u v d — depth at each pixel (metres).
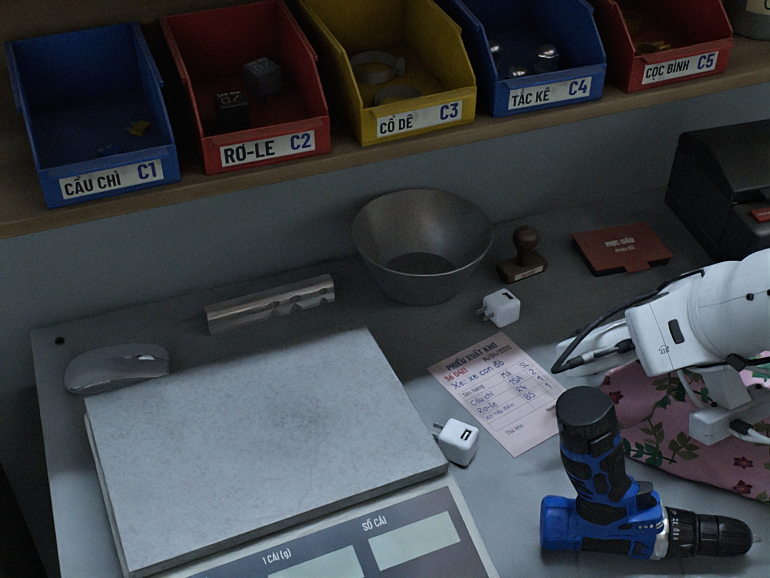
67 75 0.924
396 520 0.819
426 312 1.116
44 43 0.897
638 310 0.848
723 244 1.141
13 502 1.149
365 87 0.960
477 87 0.943
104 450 0.850
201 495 0.813
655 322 0.848
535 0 1.033
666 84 0.966
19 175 0.855
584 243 1.185
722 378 0.885
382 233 1.168
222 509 0.802
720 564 0.863
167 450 0.849
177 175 0.840
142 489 0.818
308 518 0.807
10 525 1.089
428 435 0.860
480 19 1.042
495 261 1.184
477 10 1.033
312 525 0.809
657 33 1.043
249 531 0.786
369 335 0.957
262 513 0.799
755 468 0.918
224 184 0.852
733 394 0.885
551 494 0.922
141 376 1.016
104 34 0.912
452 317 1.109
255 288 1.150
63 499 0.921
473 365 1.050
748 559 0.867
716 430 0.872
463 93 0.881
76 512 0.910
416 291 1.084
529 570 0.860
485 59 0.909
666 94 0.963
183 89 0.879
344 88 0.890
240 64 0.978
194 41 0.947
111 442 0.856
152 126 0.908
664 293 0.862
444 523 0.822
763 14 1.018
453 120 0.905
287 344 0.948
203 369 0.923
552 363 1.053
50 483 0.936
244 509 0.802
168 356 1.047
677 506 0.910
